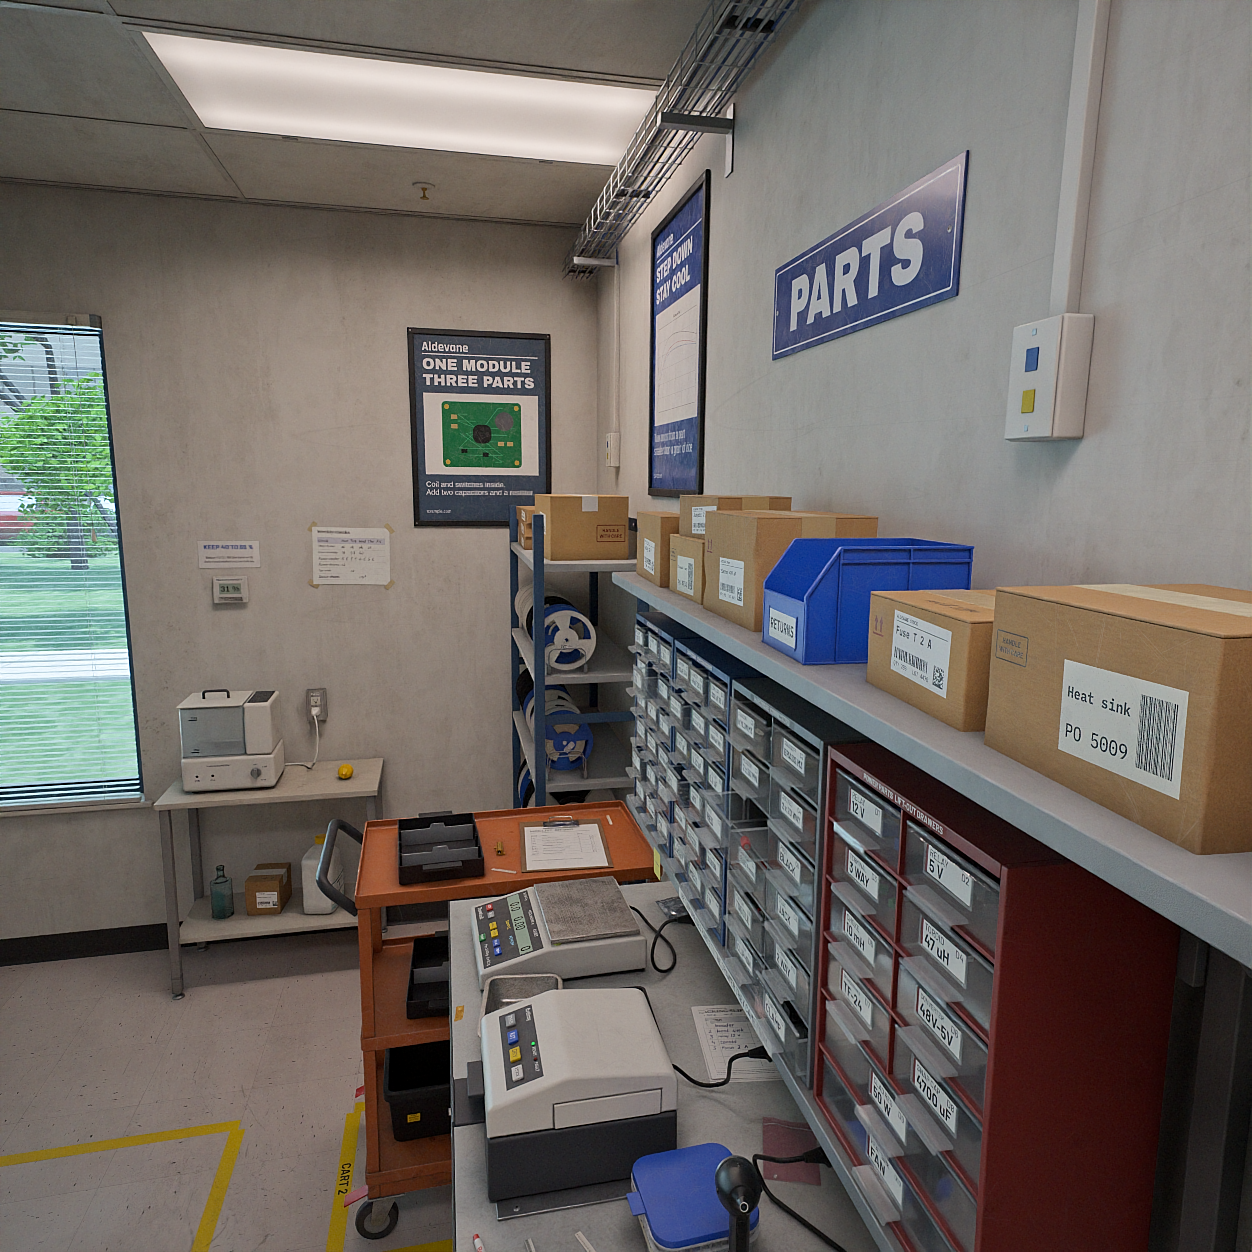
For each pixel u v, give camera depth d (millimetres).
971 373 1032
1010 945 655
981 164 1007
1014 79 949
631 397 2838
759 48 1551
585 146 2510
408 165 2691
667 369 2370
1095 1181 709
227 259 3100
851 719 783
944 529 1094
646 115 1956
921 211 1123
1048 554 910
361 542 3348
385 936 3526
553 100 2211
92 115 2371
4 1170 2361
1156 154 768
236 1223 2191
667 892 1980
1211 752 464
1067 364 839
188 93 2212
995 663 648
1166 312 759
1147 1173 719
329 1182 2313
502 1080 1154
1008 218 962
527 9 1797
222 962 3338
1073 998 675
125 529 3171
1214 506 717
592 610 3440
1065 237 854
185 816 3377
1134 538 798
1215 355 713
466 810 3609
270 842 3461
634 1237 1089
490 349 3330
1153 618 501
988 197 995
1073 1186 705
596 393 3445
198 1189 2293
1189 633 473
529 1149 1131
